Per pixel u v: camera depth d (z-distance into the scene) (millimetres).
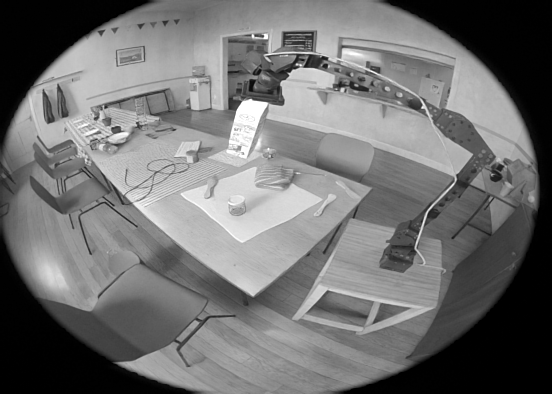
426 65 4234
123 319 621
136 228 1609
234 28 3046
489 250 841
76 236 1448
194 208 845
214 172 1070
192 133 1532
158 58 3559
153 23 2765
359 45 2296
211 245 694
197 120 3971
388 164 2646
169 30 3175
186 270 1320
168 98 4352
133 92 3715
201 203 870
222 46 3499
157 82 3951
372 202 1974
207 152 1259
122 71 3203
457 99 1890
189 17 3181
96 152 1306
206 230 750
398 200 2005
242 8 2603
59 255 1240
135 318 638
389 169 2533
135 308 680
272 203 882
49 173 1445
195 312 704
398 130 2725
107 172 1068
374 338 881
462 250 1402
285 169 1068
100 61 2688
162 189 942
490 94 1509
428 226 1683
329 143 1518
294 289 1231
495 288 538
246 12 2645
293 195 929
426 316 950
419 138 2584
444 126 337
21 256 1101
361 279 604
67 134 3110
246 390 601
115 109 2543
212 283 1249
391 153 2953
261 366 761
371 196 2053
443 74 4085
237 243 706
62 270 1127
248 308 1108
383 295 545
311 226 780
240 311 1087
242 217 810
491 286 583
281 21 2511
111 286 749
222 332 953
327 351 839
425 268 616
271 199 903
